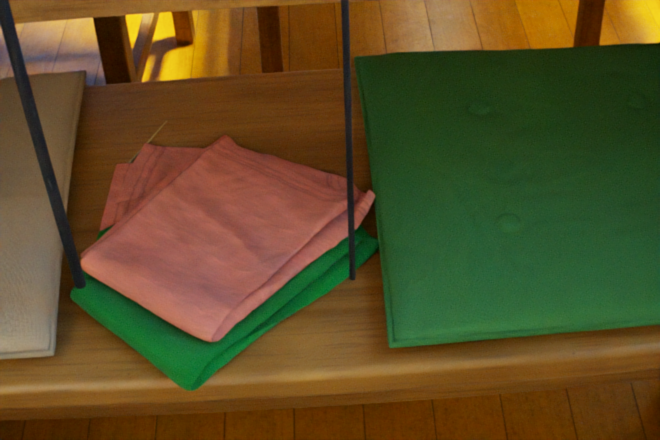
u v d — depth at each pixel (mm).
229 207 714
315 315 663
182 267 674
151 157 774
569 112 761
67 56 1626
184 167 747
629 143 731
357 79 821
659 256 647
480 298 636
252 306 648
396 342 624
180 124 811
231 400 702
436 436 1082
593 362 634
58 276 676
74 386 629
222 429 1100
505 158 723
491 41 1606
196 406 705
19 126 778
